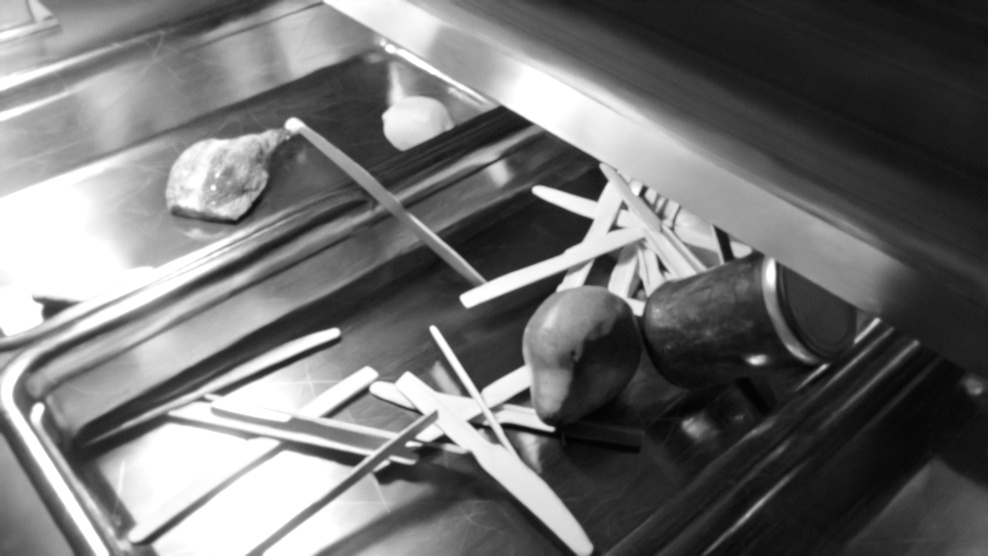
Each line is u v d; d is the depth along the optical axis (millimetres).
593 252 645
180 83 847
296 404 570
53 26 828
